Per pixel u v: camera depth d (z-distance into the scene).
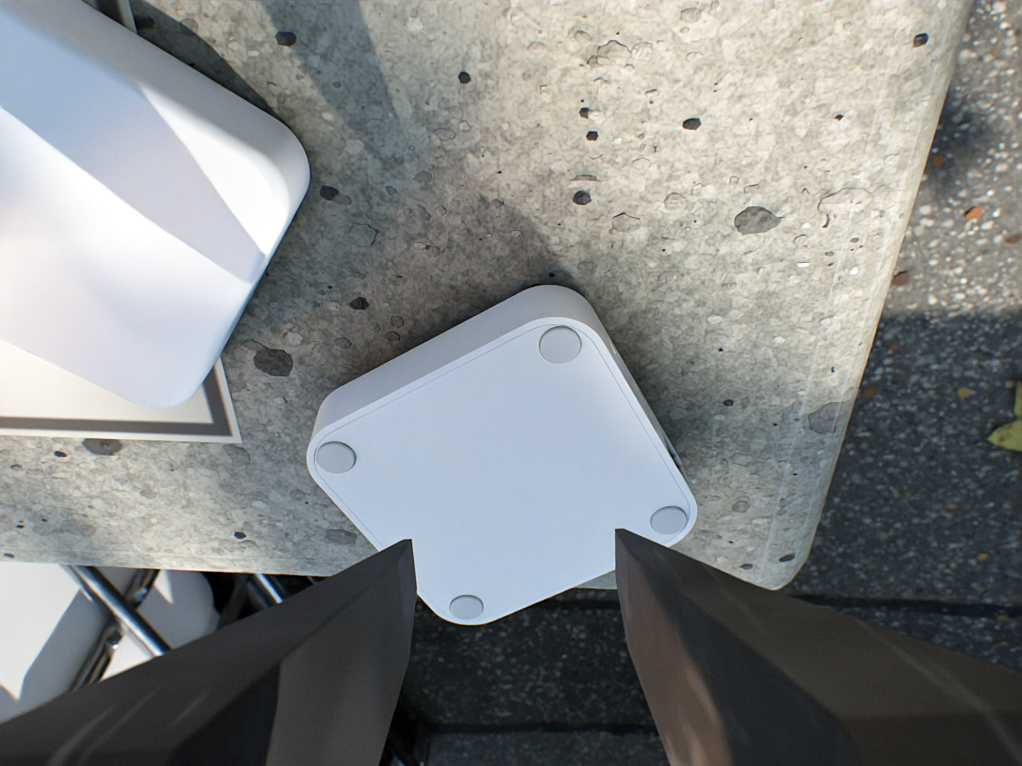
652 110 0.144
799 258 0.158
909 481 1.148
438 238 0.161
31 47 0.128
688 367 0.174
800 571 1.268
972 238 0.933
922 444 1.109
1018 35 0.807
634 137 0.147
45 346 0.161
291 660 0.084
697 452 0.188
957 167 0.887
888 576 1.261
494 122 0.147
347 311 0.172
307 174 0.152
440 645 1.440
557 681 1.477
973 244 0.937
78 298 0.152
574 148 0.148
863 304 0.165
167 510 0.211
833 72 0.138
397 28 0.139
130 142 0.135
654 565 0.110
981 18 0.801
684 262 0.160
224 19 0.140
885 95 0.140
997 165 0.883
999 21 0.801
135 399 0.168
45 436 0.199
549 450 0.167
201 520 0.213
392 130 0.149
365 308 0.172
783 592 1.299
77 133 0.134
